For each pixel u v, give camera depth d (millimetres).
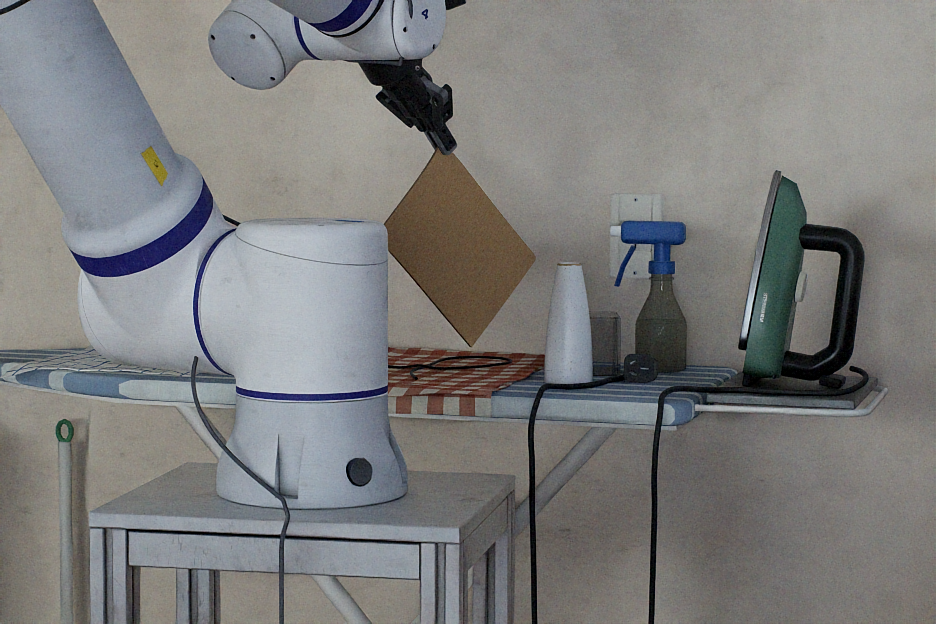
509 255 2772
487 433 3082
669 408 2585
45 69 2123
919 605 2928
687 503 3008
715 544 3002
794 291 2700
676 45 2954
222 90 3151
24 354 3035
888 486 2926
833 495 2948
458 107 3051
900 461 2918
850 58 2888
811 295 2932
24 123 2171
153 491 2304
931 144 2868
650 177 2981
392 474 2253
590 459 3042
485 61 3034
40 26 2100
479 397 2644
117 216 2232
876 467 2928
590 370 2755
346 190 3110
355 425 2234
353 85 3093
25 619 3324
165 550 2181
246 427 2248
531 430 2617
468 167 3055
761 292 2686
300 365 2212
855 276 2681
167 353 2322
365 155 3097
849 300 2685
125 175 2210
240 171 3155
